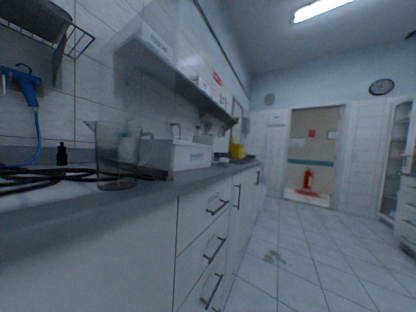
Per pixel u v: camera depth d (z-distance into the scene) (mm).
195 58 1236
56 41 454
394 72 2030
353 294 922
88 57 578
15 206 165
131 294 244
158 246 292
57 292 158
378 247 1456
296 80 2708
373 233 1738
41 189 230
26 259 135
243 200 1022
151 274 282
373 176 2159
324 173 3570
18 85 431
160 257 301
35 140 473
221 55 1715
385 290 967
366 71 2186
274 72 2923
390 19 1742
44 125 488
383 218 1989
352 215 2273
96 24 592
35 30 414
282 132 2853
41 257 144
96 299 194
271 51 2406
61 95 518
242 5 1693
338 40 2097
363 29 1897
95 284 192
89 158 600
